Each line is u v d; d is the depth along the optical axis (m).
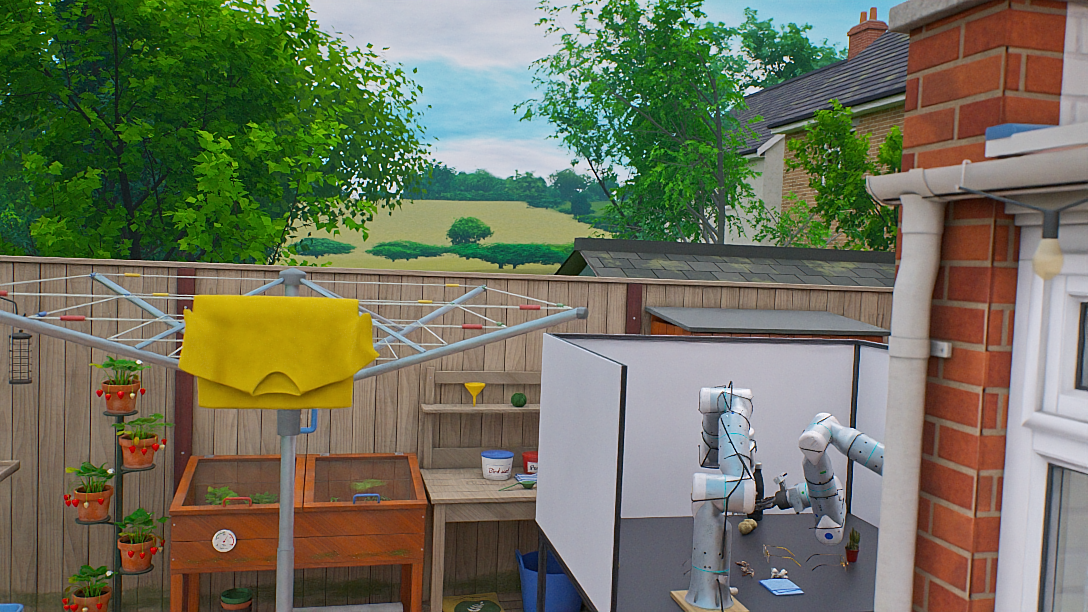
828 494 3.300
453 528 4.427
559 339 3.502
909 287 1.662
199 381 1.977
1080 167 1.278
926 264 1.656
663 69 16.912
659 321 4.574
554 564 4.405
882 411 3.914
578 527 3.129
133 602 4.083
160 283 4.028
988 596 1.610
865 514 4.019
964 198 1.612
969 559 1.596
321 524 3.640
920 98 1.762
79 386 3.971
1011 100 1.553
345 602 4.320
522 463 4.444
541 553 3.797
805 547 3.603
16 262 3.881
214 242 10.302
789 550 3.556
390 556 3.717
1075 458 1.446
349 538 3.671
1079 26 1.581
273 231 7.679
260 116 10.301
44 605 3.992
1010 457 1.582
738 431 3.024
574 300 4.506
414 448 4.354
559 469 3.428
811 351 4.063
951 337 1.653
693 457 3.968
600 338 3.819
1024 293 1.561
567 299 4.497
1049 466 1.523
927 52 1.742
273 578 4.228
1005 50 1.557
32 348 3.916
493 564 4.488
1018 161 1.383
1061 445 1.474
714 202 17.257
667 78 16.574
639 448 3.910
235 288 4.108
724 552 2.882
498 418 4.448
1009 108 1.553
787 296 4.794
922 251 1.657
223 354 1.947
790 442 4.068
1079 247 1.449
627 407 3.886
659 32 17.681
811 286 4.808
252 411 4.157
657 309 4.504
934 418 1.697
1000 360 1.581
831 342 4.061
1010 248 1.575
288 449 2.652
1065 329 1.469
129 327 4.008
